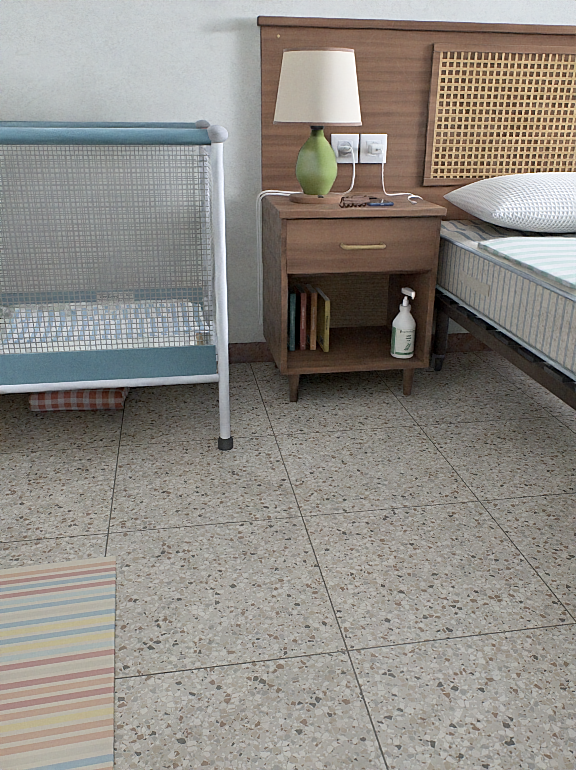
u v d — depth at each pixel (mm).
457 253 1923
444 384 2206
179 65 2012
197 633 1154
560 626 1179
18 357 1607
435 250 1929
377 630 1165
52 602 1215
